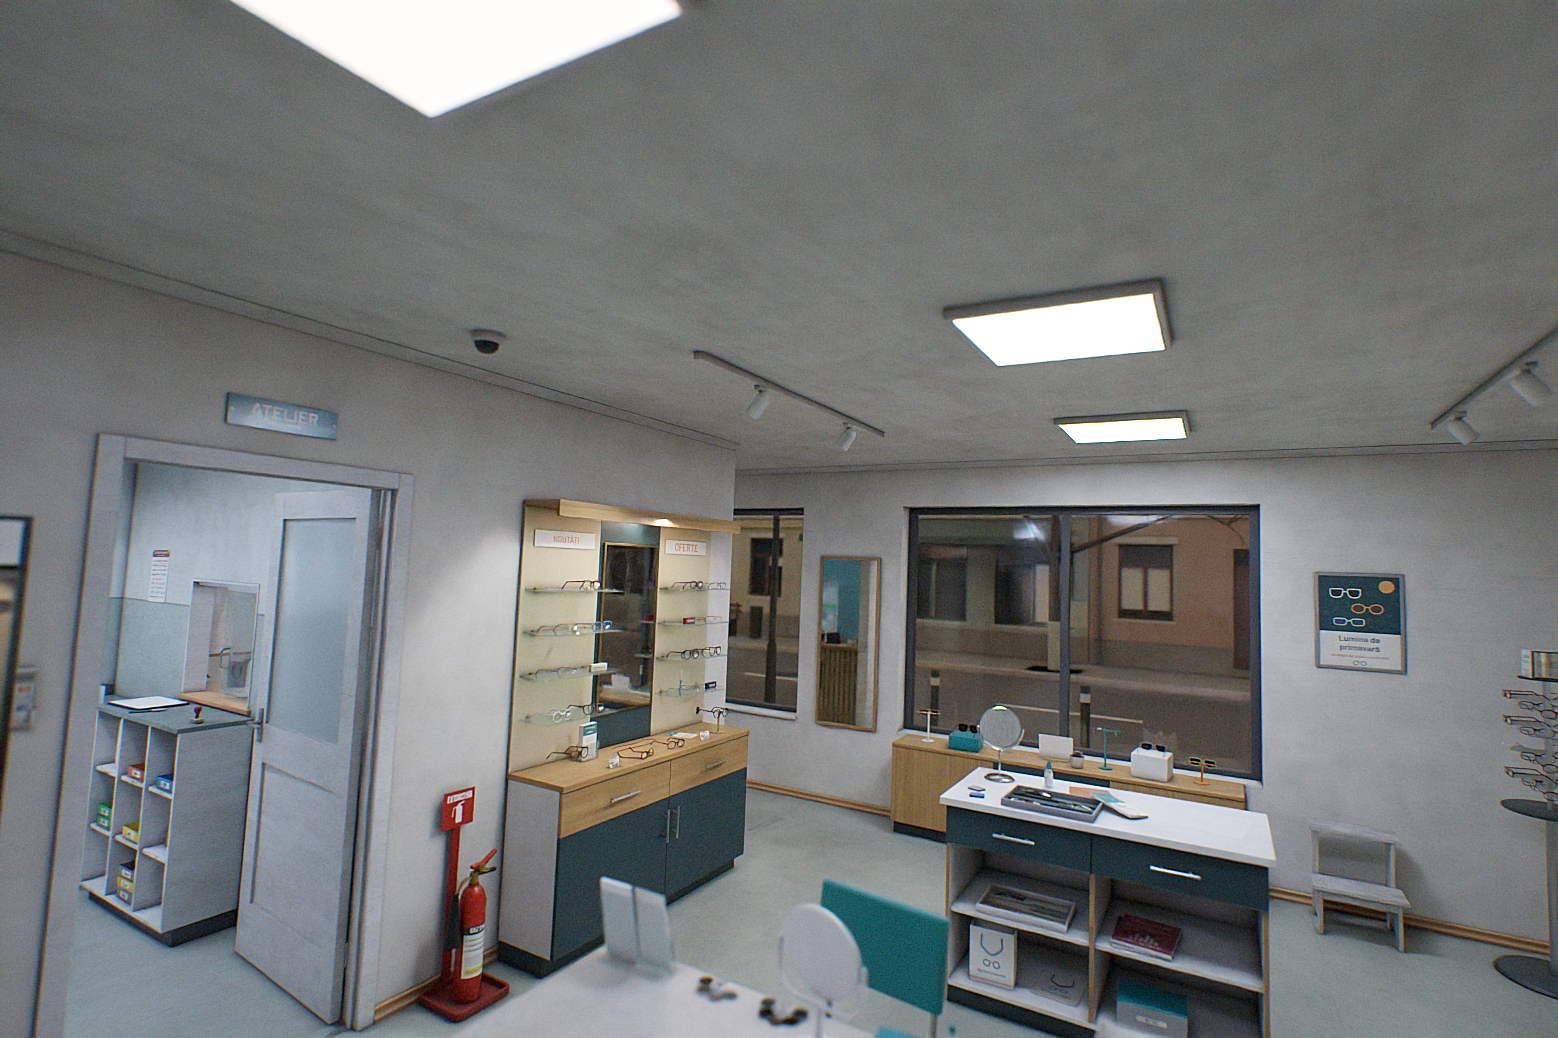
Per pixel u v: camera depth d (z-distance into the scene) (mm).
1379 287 2053
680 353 2958
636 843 3703
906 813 5189
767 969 3413
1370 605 4303
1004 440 4598
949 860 3224
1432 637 4162
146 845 3565
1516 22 1083
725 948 3586
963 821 3189
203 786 3515
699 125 1414
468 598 3304
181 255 2147
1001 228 1788
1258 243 1816
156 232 1995
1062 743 4931
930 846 5022
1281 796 4438
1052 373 3044
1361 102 1275
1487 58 1158
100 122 1481
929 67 1228
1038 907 3218
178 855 3430
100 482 2211
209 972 3220
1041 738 4991
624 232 1887
